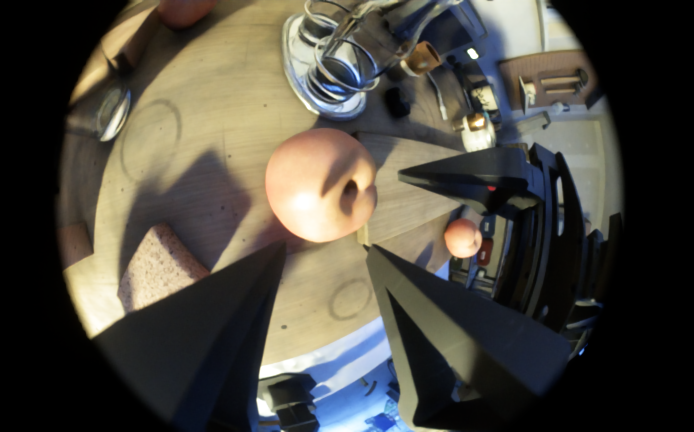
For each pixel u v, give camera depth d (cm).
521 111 67.8
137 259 5.3
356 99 17.0
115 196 5.2
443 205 24.6
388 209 17.8
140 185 7.2
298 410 16.6
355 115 16.7
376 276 5.6
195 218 10.4
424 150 21.2
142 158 7.1
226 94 10.8
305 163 7.7
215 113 10.6
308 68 14.0
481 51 18.0
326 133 8.5
